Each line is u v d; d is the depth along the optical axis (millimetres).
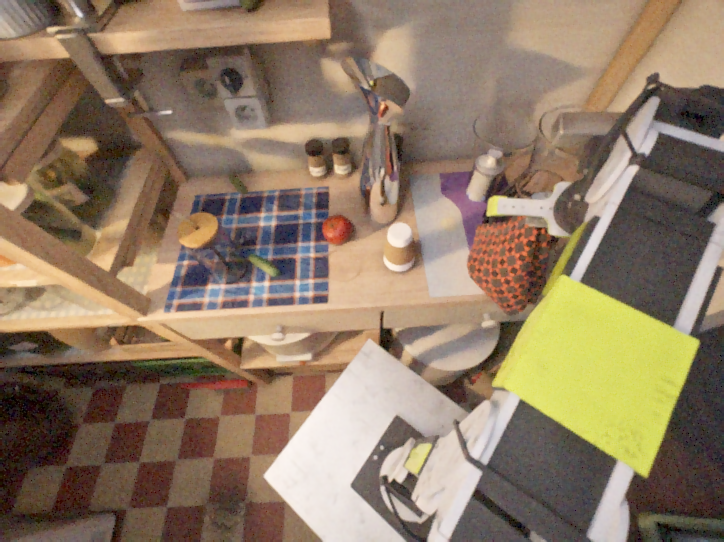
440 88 647
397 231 575
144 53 566
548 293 185
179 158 771
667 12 529
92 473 1238
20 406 1142
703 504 1111
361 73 488
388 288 636
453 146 777
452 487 168
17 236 401
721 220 179
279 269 667
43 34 366
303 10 367
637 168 195
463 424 205
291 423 1295
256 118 610
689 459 1177
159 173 732
